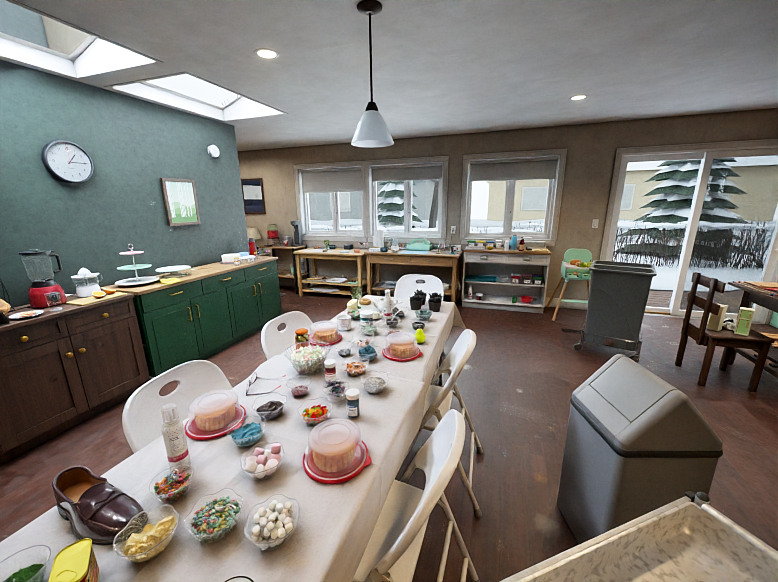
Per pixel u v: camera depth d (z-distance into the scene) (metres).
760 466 1.914
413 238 5.229
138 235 3.014
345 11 1.643
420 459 1.247
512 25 1.798
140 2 1.551
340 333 2.013
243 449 1.072
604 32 1.892
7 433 1.973
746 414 2.371
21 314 2.043
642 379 1.292
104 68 2.330
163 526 0.767
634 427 1.198
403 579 0.980
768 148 3.708
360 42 1.961
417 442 2.136
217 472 0.982
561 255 4.604
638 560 0.770
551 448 2.069
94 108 2.630
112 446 2.145
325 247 5.790
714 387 2.712
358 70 2.373
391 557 0.834
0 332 1.915
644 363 3.120
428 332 2.008
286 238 5.769
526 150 4.433
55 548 0.773
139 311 2.656
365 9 1.588
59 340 2.176
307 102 3.104
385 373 1.412
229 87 2.681
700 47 2.105
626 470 1.220
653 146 3.977
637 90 2.914
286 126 4.050
